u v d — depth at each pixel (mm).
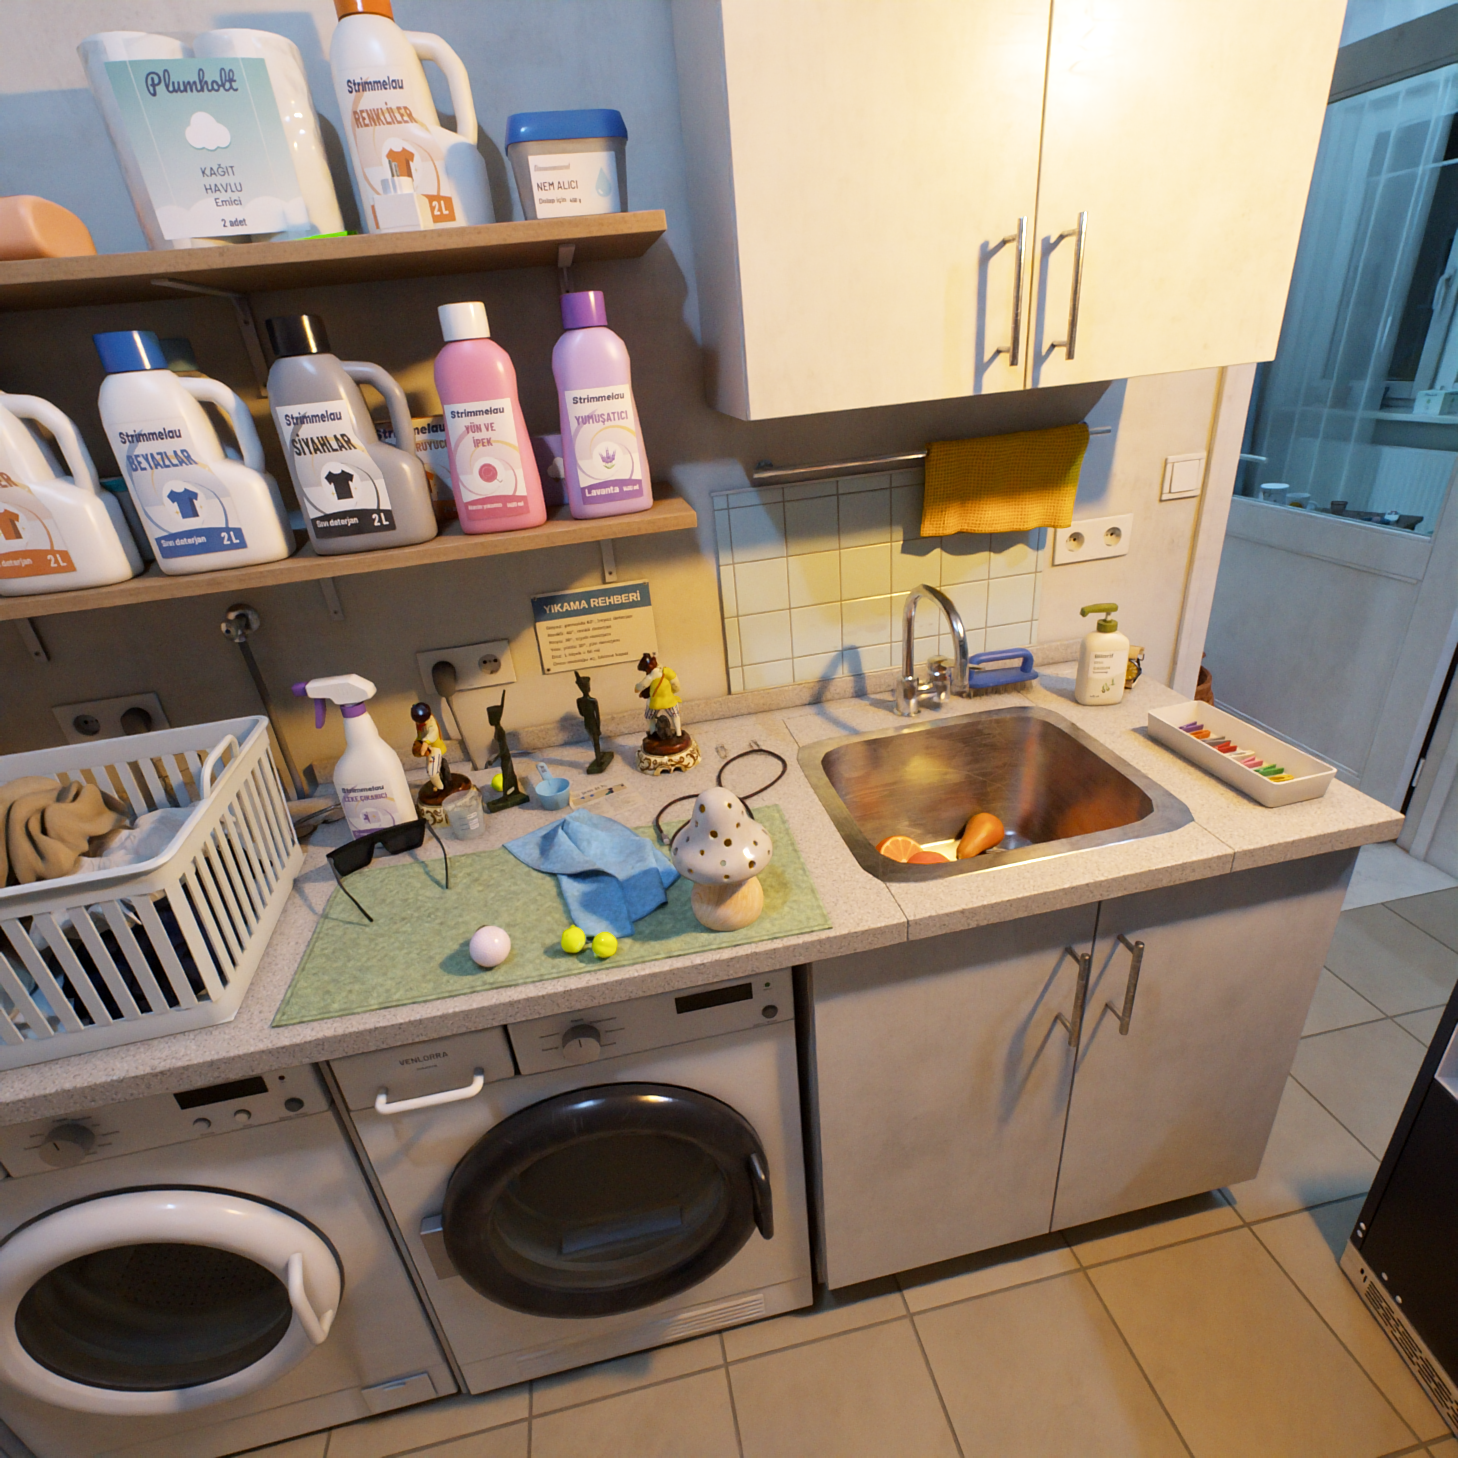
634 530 1093
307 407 978
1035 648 1620
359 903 1116
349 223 1137
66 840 945
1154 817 1127
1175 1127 1332
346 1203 1098
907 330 1032
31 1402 1147
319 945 1042
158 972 993
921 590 1327
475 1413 1314
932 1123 1209
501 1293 1152
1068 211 1008
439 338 1216
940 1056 1148
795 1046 1115
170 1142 990
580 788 1362
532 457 1079
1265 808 1124
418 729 1269
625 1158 1483
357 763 1186
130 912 887
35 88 1022
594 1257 1244
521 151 968
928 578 1521
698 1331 1365
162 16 1016
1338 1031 1821
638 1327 1326
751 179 931
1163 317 1086
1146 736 1339
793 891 1054
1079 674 1452
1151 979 1163
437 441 1181
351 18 951
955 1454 1210
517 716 1494
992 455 1383
